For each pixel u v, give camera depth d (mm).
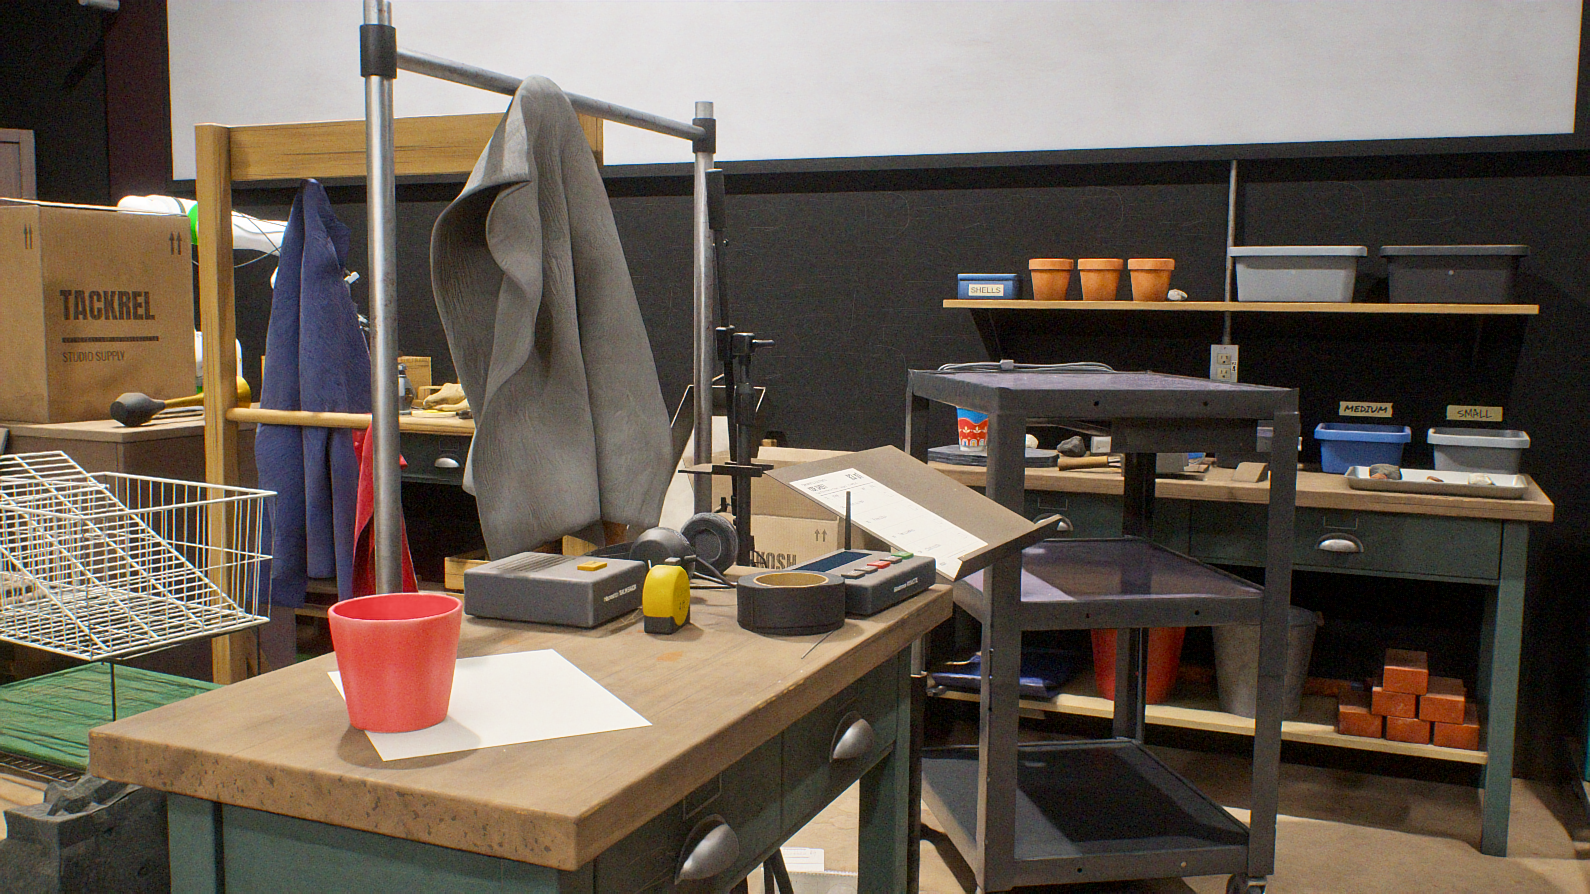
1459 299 3341
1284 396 2504
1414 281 3370
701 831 1194
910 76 4026
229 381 2624
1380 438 3352
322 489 2591
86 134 5359
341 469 2589
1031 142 3907
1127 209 3851
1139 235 3845
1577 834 3214
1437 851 3104
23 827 1207
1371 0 3534
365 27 1682
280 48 4913
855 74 4090
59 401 2731
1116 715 3240
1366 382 3653
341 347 2634
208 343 2605
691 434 4318
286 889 1114
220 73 5031
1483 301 3322
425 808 987
